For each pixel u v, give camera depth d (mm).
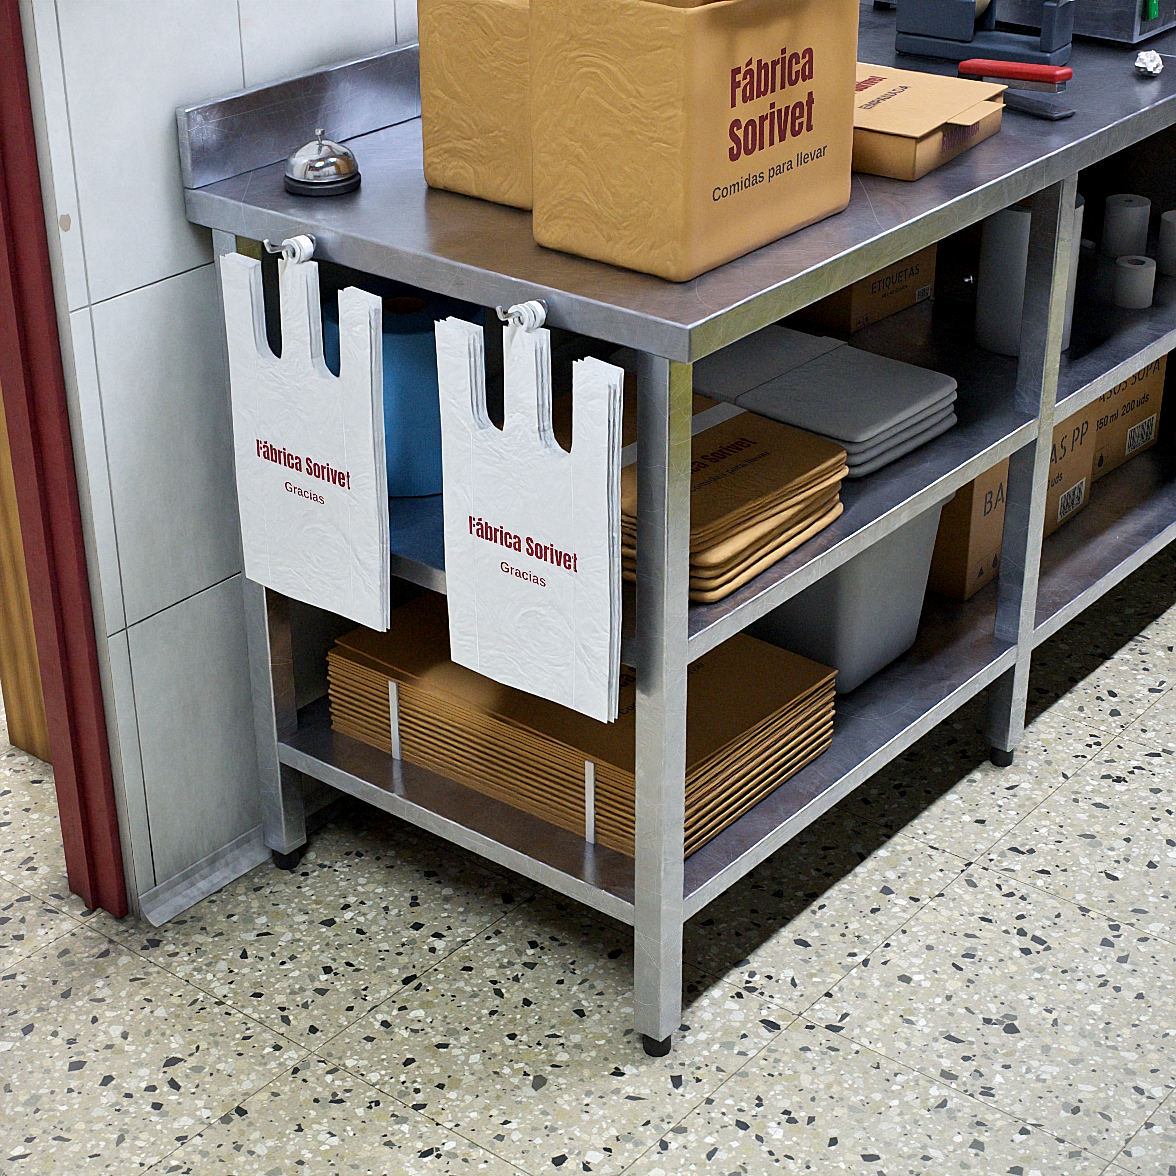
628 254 2250
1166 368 3649
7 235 2419
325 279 2740
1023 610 2992
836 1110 2489
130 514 2598
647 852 2442
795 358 2870
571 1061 2565
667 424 2196
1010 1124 2468
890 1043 2591
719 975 2705
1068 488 3313
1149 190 3553
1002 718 3077
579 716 2627
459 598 2412
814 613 2836
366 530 2470
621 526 2438
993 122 2663
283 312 2428
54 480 2546
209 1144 2445
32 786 3083
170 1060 2570
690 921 2802
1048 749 3158
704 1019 2631
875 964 2723
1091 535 3305
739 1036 2603
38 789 3077
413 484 2649
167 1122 2477
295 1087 2527
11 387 2532
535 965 2724
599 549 2251
